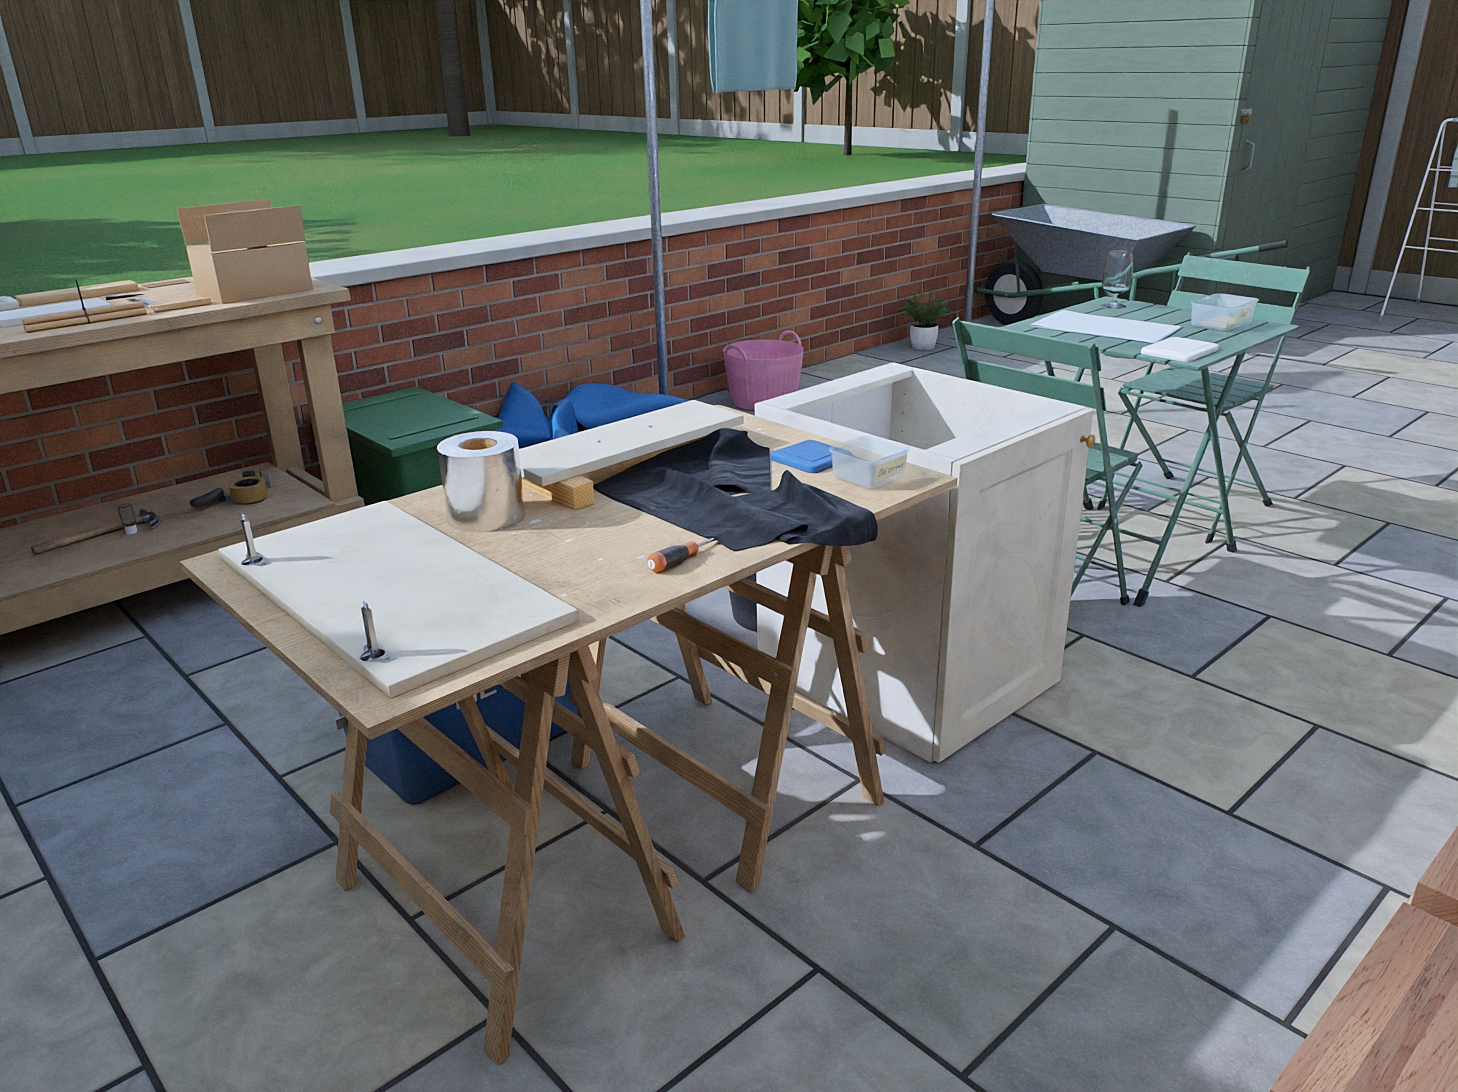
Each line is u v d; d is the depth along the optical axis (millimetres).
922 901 2056
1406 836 2196
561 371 4503
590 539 1844
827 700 2653
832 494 2004
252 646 2998
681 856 2182
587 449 2070
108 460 3425
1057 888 2080
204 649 2987
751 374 4762
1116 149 5839
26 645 3028
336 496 3384
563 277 4377
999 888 2083
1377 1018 830
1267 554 3409
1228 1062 1719
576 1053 1757
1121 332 3070
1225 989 1852
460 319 4118
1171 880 2094
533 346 4375
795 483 1977
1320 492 3865
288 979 1911
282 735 2600
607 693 2744
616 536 1853
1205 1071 1705
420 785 2332
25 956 1971
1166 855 2159
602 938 1985
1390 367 5304
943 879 2109
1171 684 2731
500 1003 1719
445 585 1651
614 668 2854
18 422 3227
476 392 4256
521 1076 1721
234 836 2265
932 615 2313
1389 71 6391
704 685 2657
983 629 2412
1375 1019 829
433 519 1937
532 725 1603
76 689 2809
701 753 2501
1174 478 4015
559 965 1928
